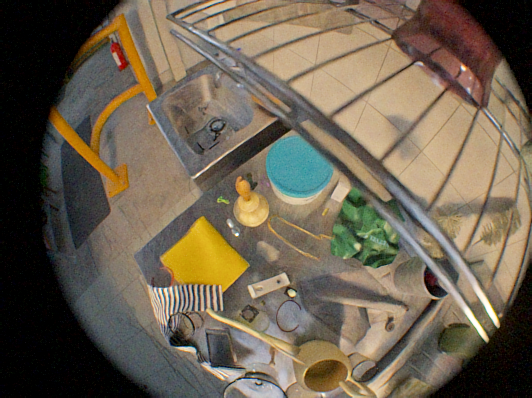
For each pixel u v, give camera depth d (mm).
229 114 808
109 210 1352
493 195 288
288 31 454
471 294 419
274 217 533
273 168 488
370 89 109
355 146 99
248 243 507
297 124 130
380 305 440
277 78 114
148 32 1289
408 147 425
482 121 242
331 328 435
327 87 504
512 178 232
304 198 499
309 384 332
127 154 1551
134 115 1717
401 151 449
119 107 1768
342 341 423
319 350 339
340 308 454
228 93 724
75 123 1707
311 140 126
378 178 97
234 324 325
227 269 469
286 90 111
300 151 507
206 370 991
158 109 664
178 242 488
